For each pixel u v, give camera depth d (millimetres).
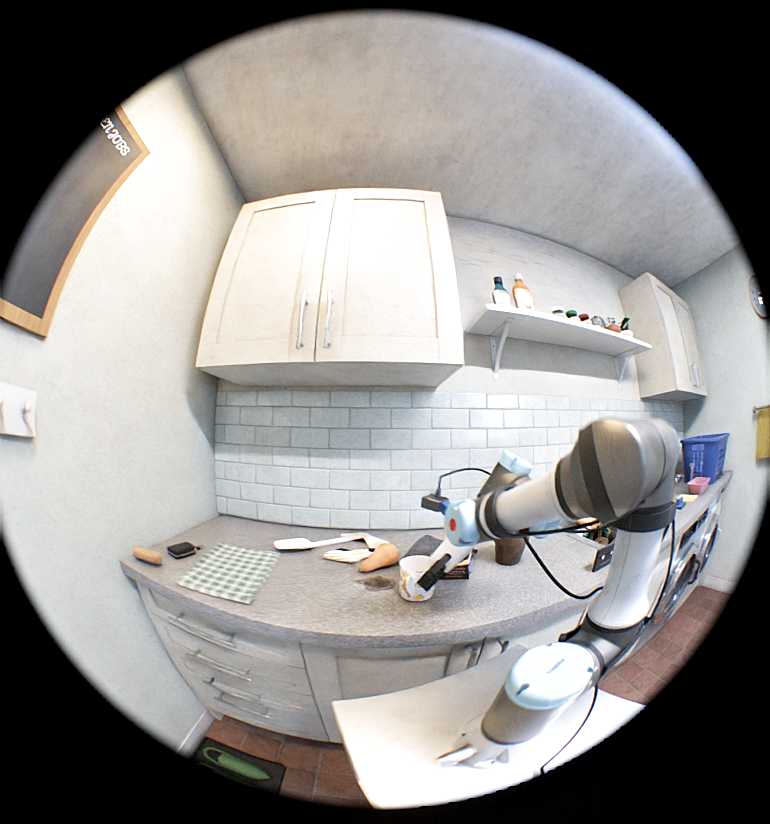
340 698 352
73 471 267
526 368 1041
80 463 296
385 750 103
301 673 362
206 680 333
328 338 659
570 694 63
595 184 574
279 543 712
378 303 720
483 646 377
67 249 145
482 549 719
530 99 279
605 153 352
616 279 1130
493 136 549
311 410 1002
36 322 121
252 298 720
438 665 378
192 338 797
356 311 716
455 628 352
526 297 919
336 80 326
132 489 482
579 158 474
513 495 244
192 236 648
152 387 599
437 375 832
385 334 710
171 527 631
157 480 604
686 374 733
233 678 346
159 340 612
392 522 961
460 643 379
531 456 993
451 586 517
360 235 748
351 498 969
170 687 237
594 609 153
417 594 463
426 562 538
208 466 925
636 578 122
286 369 764
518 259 1106
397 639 346
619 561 150
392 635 347
